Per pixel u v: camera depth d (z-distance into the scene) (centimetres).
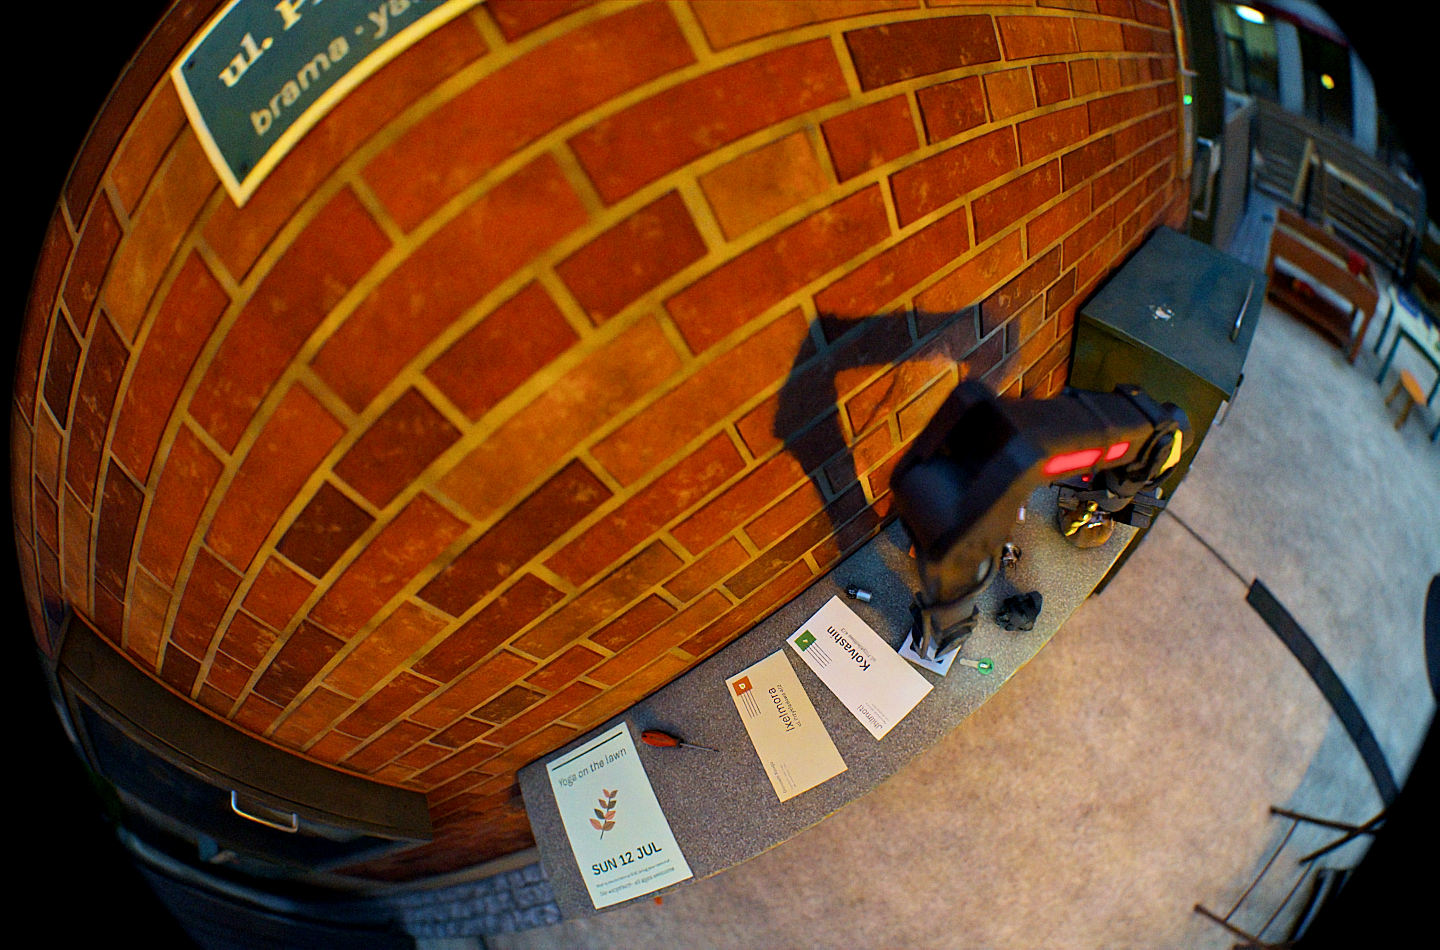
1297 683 49.9
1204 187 83.7
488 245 24.8
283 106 10.2
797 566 65.9
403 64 14.2
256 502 22.4
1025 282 55.1
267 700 30.3
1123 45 34.9
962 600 35.2
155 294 9.3
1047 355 70.8
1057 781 86.6
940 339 52.6
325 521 27.4
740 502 51.5
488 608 42.1
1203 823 48.1
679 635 61.7
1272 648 64.7
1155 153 55.9
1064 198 49.8
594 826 54.4
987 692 49.2
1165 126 52.6
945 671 52.8
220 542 20.8
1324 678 40.6
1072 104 39.4
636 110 24.0
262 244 14.9
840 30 25.3
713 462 45.9
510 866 113.8
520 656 49.0
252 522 22.7
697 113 25.9
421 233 22.1
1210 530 103.0
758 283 36.8
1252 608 77.8
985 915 67.5
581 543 43.5
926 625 40.0
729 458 46.7
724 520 51.9
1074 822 75.3
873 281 42.4
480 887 113.5
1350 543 52.5
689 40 22.2
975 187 40.9
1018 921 61.2
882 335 47.3
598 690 61.0
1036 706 104.9
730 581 60.1
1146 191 61.8
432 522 33.6
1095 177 50.7
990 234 46.3
